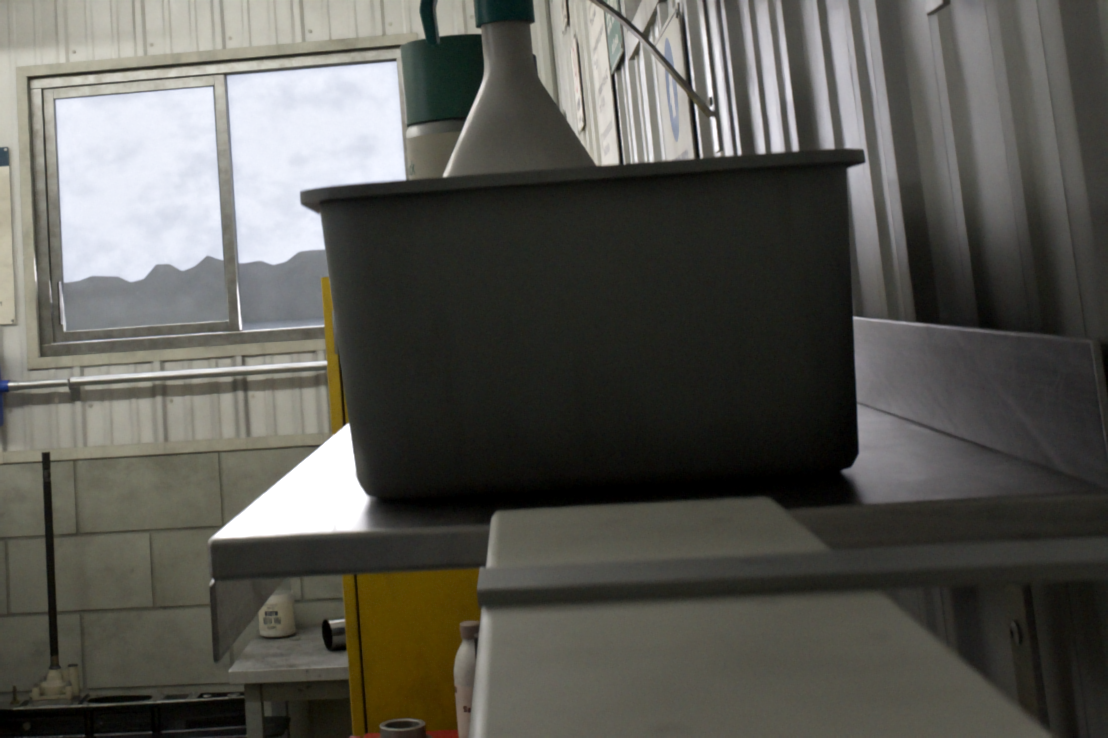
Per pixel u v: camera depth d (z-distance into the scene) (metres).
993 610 0.638
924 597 0.741
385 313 0.538
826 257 0.530
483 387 0.533
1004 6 0.553
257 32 4.856
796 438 0.523
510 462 0.530
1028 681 0.556
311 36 4.834
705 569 0.304
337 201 0.548
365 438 0.541
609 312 0.532
